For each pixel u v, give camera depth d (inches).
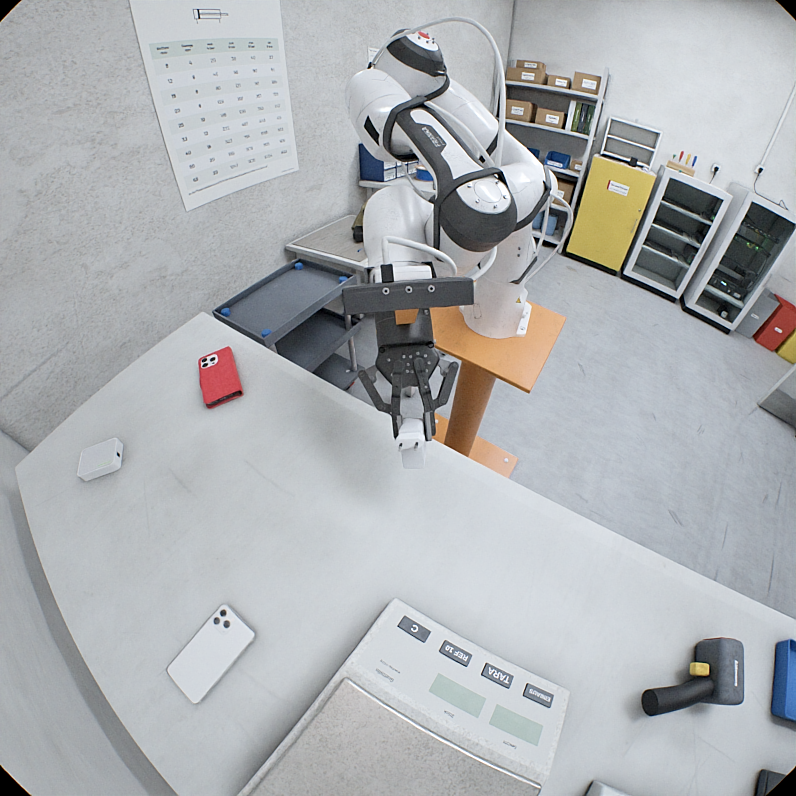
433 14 49.59
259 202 47.00
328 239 56.36
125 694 10.20
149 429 22.23
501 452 58.74
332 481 20.07
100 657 11.17
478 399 37.24
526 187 18.05
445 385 16.15
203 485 19.41
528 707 10.18
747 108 51.90
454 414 41.61
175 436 21.90
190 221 38.53
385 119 14.30
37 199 20.03
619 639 12.95
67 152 20.29
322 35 36.09
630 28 57.03
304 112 43.56
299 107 42.20
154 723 9.57
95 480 18.80
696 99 60.84
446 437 46.96
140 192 30.18
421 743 8.55
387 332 15.41
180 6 19.39
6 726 5.27
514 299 26.86
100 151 23.31
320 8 32.32
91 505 17.45
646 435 60.95
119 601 13.60
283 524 18.05
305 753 8.10
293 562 16.56
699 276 87.59
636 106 74.90
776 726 7.08
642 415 64.67
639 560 15.84
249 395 24.72
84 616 12.48
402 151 15.91
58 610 15.00
